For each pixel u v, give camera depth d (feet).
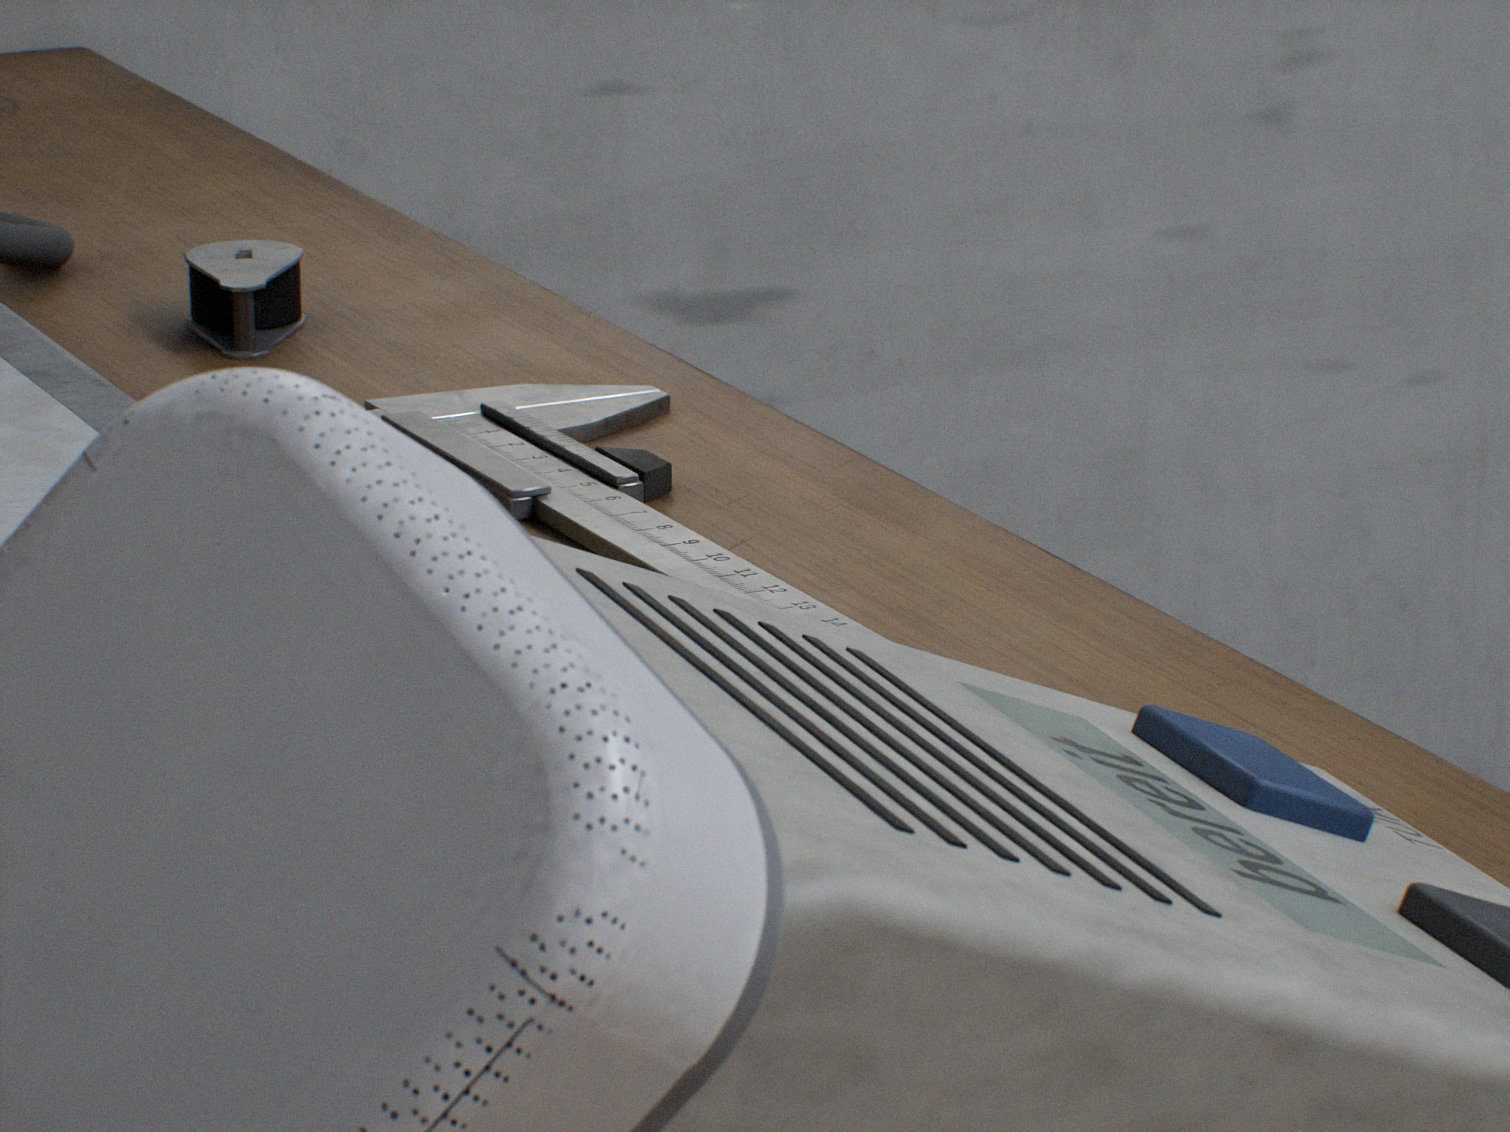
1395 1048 1.356
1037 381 4.536
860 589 2.350
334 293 3.016
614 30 4.215
